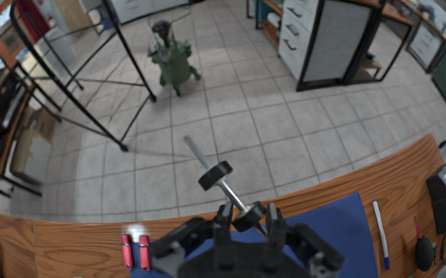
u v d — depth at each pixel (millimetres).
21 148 983
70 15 2468
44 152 1241
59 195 1103
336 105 1289
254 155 1154
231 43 1796
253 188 1050
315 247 101
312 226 251
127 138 1313
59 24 2268
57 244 250
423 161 261
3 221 258
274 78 1477
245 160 1143
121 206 1050
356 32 914
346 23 855
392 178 264
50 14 1939
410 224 205
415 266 150
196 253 249
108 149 1281
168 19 2349
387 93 1317
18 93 945
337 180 284
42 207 1045
